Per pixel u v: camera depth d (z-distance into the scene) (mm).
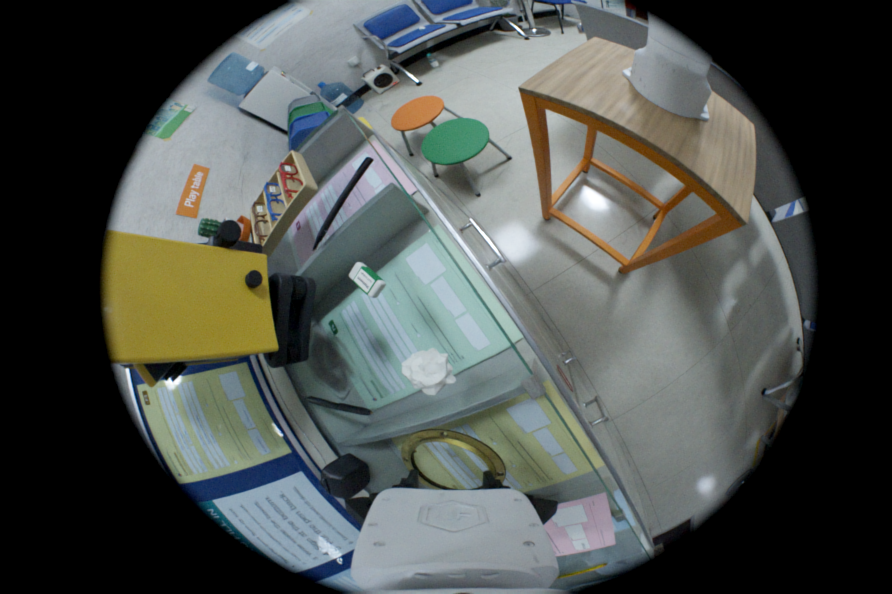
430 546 51
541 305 1016
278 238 331
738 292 641
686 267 782
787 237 231
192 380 216
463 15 794
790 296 405
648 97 207
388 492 107
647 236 754
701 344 721
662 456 693
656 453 714
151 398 111
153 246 77
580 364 937
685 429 675
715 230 244
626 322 882
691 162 197
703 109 160
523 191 1067
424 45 1259
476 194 1117
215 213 487
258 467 213
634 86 216
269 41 468
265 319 190
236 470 174
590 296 947
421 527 68
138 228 180
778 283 479
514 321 319
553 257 1010
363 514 88
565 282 987
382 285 248
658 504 580
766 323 520
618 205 913
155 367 75
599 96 245
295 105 874
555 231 1012
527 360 309
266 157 868
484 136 852
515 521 73
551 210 893
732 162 160
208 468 130
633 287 880
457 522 75
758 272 572
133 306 52
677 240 388
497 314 320
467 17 783
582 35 900
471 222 449
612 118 240
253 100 705
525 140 1073
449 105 1247
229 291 157
